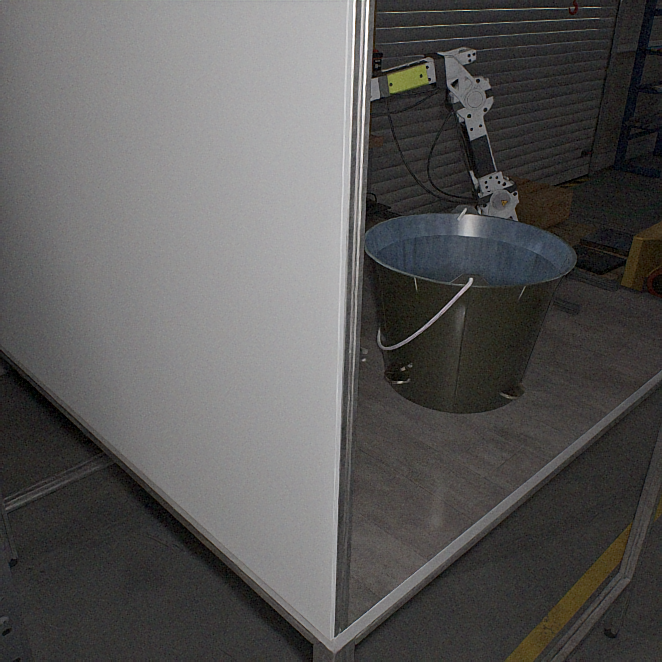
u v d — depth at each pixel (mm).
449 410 1073
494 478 938
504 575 1971
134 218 729
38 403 2705
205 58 558
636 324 1367
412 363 1053
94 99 713
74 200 825
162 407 823
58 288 951
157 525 2123
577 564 2013
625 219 4936
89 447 2462
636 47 5870
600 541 2097
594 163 5971
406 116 4072
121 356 865
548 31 4831
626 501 2260
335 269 522
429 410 1082
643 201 5350
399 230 1179
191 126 602
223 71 547
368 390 1131
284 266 567
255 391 660
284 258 564
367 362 1213
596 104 5683
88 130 744
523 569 1992
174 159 638
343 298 532
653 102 6591
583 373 1193
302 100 492
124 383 885
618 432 2606
